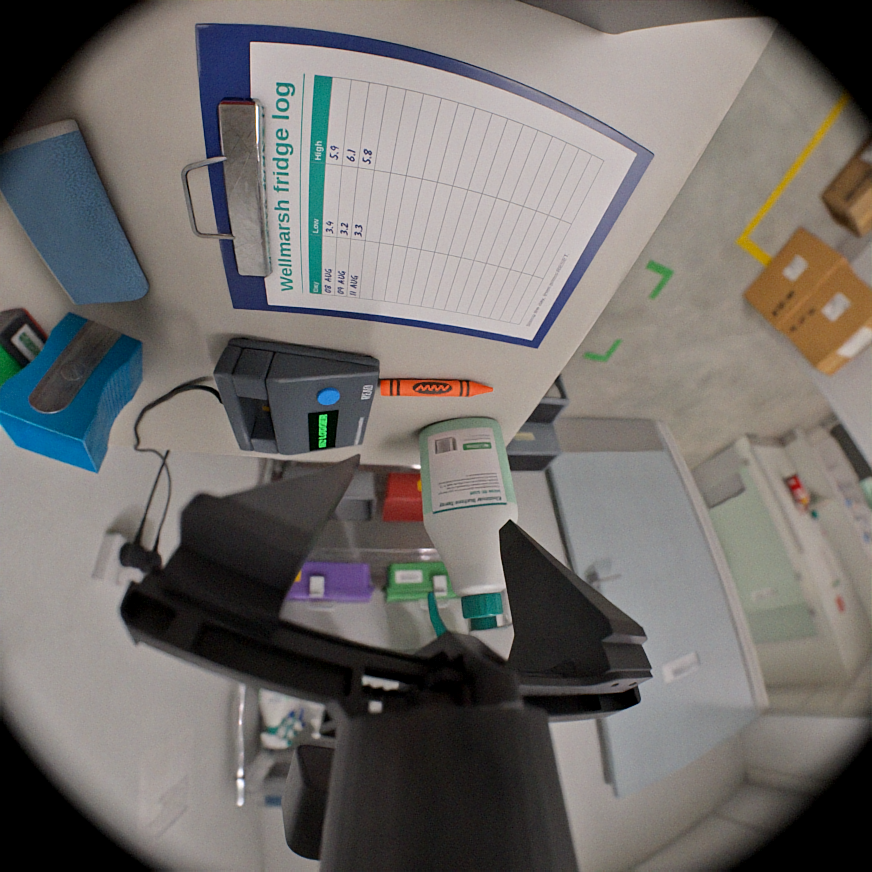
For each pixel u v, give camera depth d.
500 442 0.317
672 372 1.628
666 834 0.727
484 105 0.108
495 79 0.098
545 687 0.074
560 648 0.101
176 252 0.147
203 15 0.059
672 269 1.061
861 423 0.809
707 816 0.759
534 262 0.183
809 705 1.187
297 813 0.061
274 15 0.067
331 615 1.140
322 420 0.254
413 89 0.100
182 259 0.152
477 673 0.061
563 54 0.089
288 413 0.230
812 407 2.188
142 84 0.073
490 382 0.286
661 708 1.005
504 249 0.175
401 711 0.051
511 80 0.099
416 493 1.190
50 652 0.194
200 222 0.137
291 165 0.121
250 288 0.178
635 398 1.826
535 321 0.224
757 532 2.250
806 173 0.631
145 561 0.372
